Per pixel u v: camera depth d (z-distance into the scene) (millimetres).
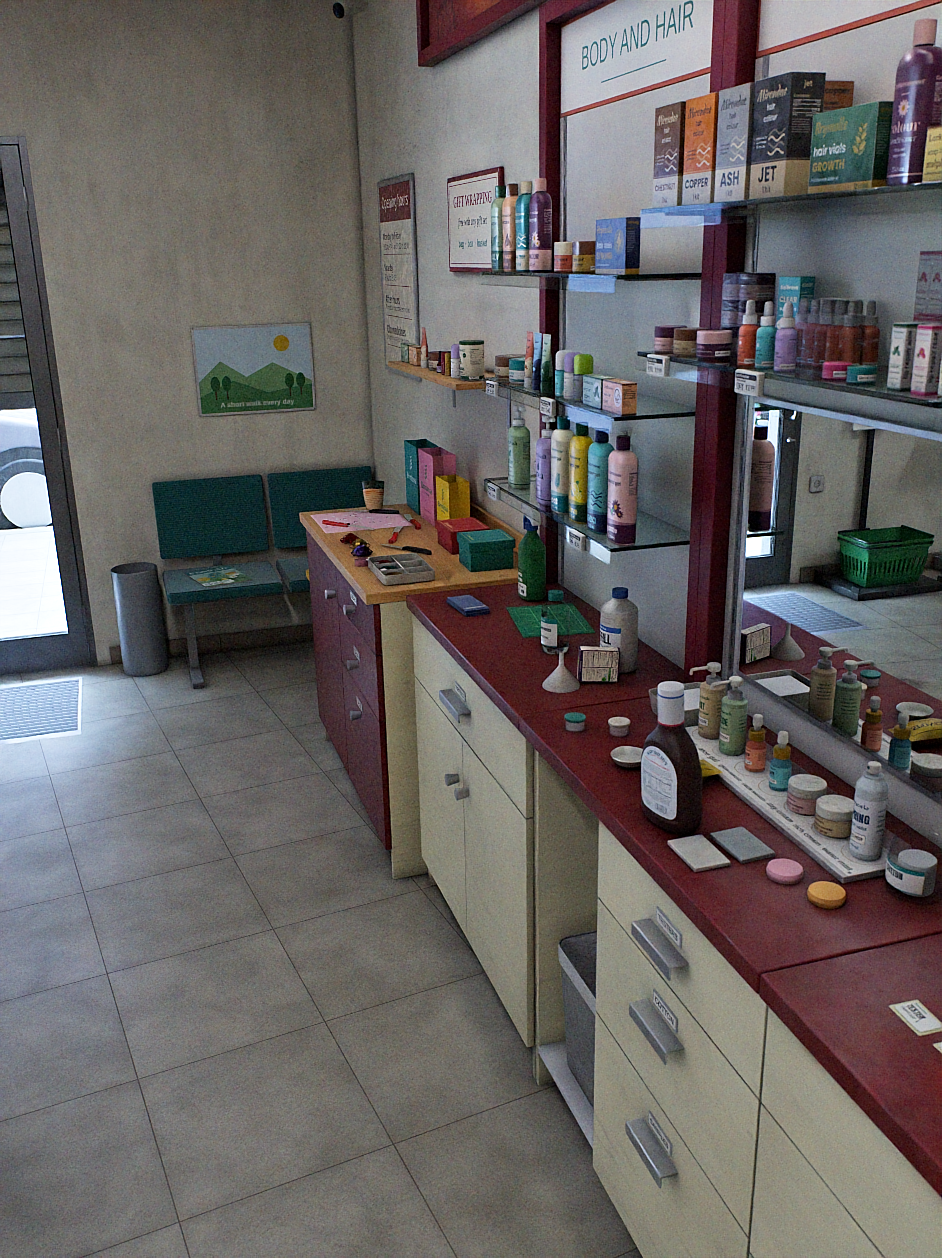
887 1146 1240
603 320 2653
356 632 3386
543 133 2767
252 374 5031
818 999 1384
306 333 5047
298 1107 2489
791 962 1457
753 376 1653
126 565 5094
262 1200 2246
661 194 1923
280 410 5117
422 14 3649
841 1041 1311
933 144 1299
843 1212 1342
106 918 3220
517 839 2405
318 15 4678
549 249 2502
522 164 3086
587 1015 2241
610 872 1921
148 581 4970
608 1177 2111
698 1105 1694
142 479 5036
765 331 1681
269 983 2916
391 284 4564
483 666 2520
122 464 4990
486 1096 2509
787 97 1554
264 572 5028
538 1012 2473
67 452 4906
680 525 2406
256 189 4810
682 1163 1777
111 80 4525
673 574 2464
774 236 1950
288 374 5078
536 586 2962
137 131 4608
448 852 3007
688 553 2387
